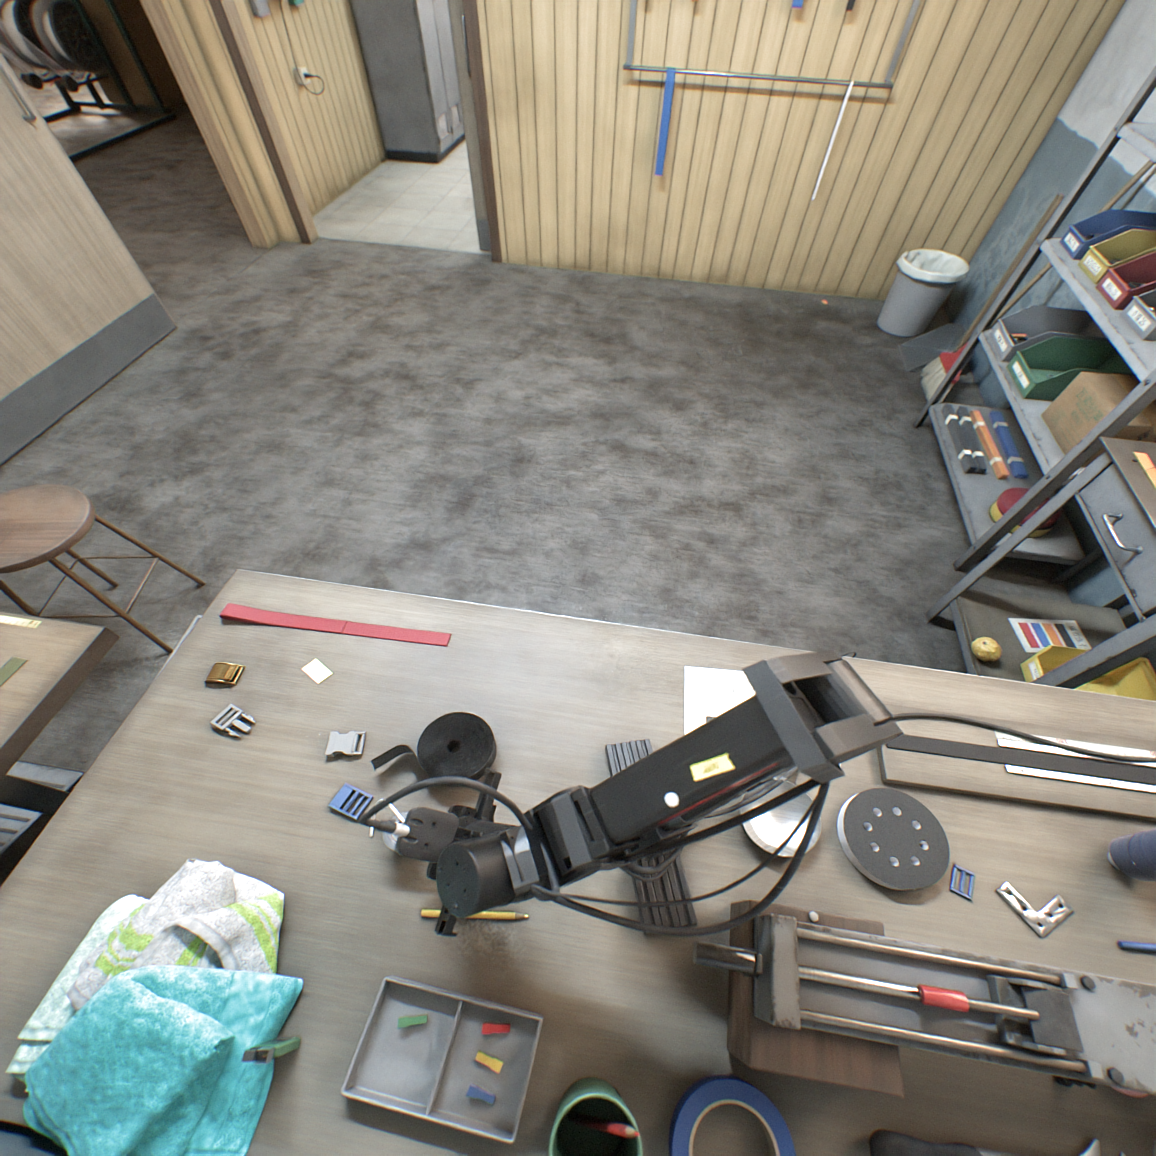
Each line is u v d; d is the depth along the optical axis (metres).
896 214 2.872
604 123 2.742
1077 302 2.140
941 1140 0.548
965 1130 0.553
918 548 2.043
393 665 0.853
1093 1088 0.544
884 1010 0.531
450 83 4.351
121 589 1.830
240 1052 0.550
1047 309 1.961
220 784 0.738
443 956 0.629
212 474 2.178
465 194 4.078
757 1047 0.522
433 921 0.649
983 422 2.265
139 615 1.770
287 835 0.702
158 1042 0.518
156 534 1.980
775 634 1.794
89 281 2.365
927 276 2.697
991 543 1.838
